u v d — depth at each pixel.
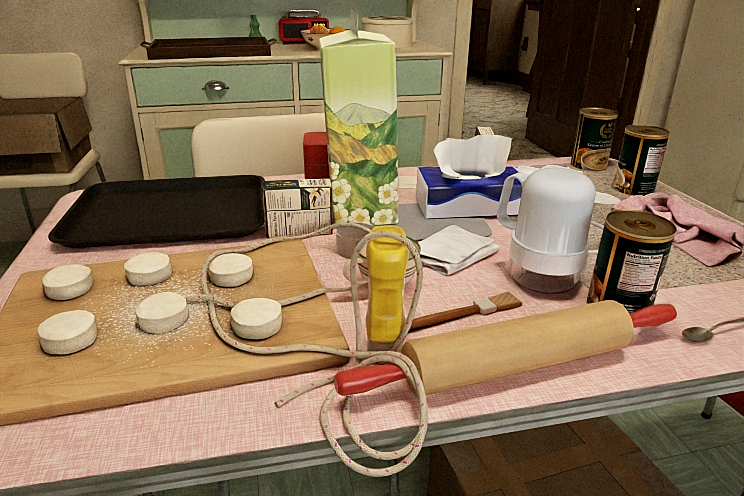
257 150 1.239
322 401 0.559
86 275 0.706
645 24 2.838
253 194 1.070
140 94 2.005
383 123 0.860
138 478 0.486
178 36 2.316
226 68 2.029
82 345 0.600
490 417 0.547
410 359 0.560
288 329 0.641
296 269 0.770
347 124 0.855
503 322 0.591
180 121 2.079
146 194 1.068
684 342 0.651
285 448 0.506
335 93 0.832
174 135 2.103
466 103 5.317
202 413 0.543
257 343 0.616
